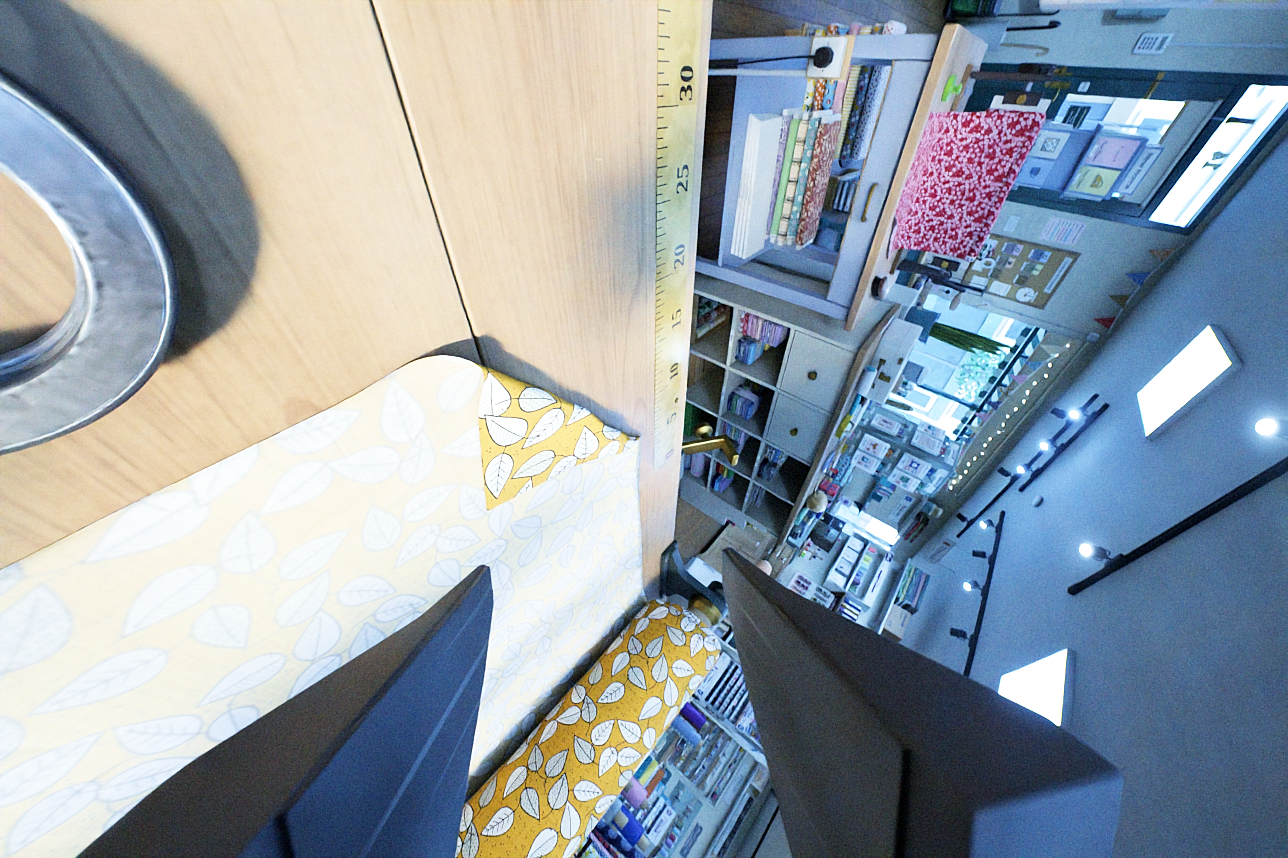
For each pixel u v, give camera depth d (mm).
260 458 133
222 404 119
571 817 364
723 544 4591
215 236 101
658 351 308
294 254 116
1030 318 3881
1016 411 4388
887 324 1453
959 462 5091
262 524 143
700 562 4277
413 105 122
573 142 172
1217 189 2658
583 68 158
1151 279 3127
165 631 131
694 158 237
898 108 958
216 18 83
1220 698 1188
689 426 2265
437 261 153
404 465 183
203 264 101
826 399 1555
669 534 536
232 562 140
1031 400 4228
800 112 1392
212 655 148
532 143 159
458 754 77
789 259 1974
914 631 4457
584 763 390
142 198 78
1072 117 2975
